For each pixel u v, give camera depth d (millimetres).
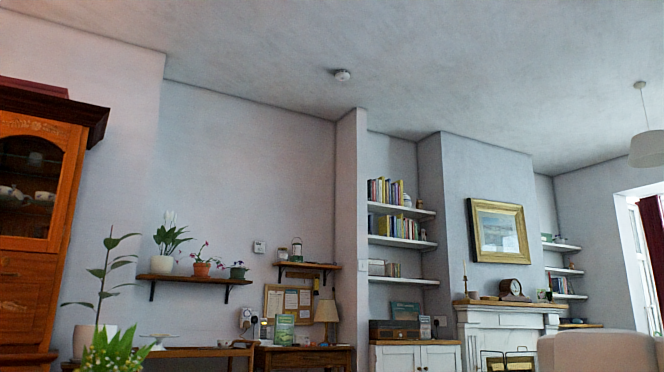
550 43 3036
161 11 2778
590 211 5204
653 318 5103
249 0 2673
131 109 3001
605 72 3369
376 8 2725
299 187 3890
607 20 2802
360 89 3661
